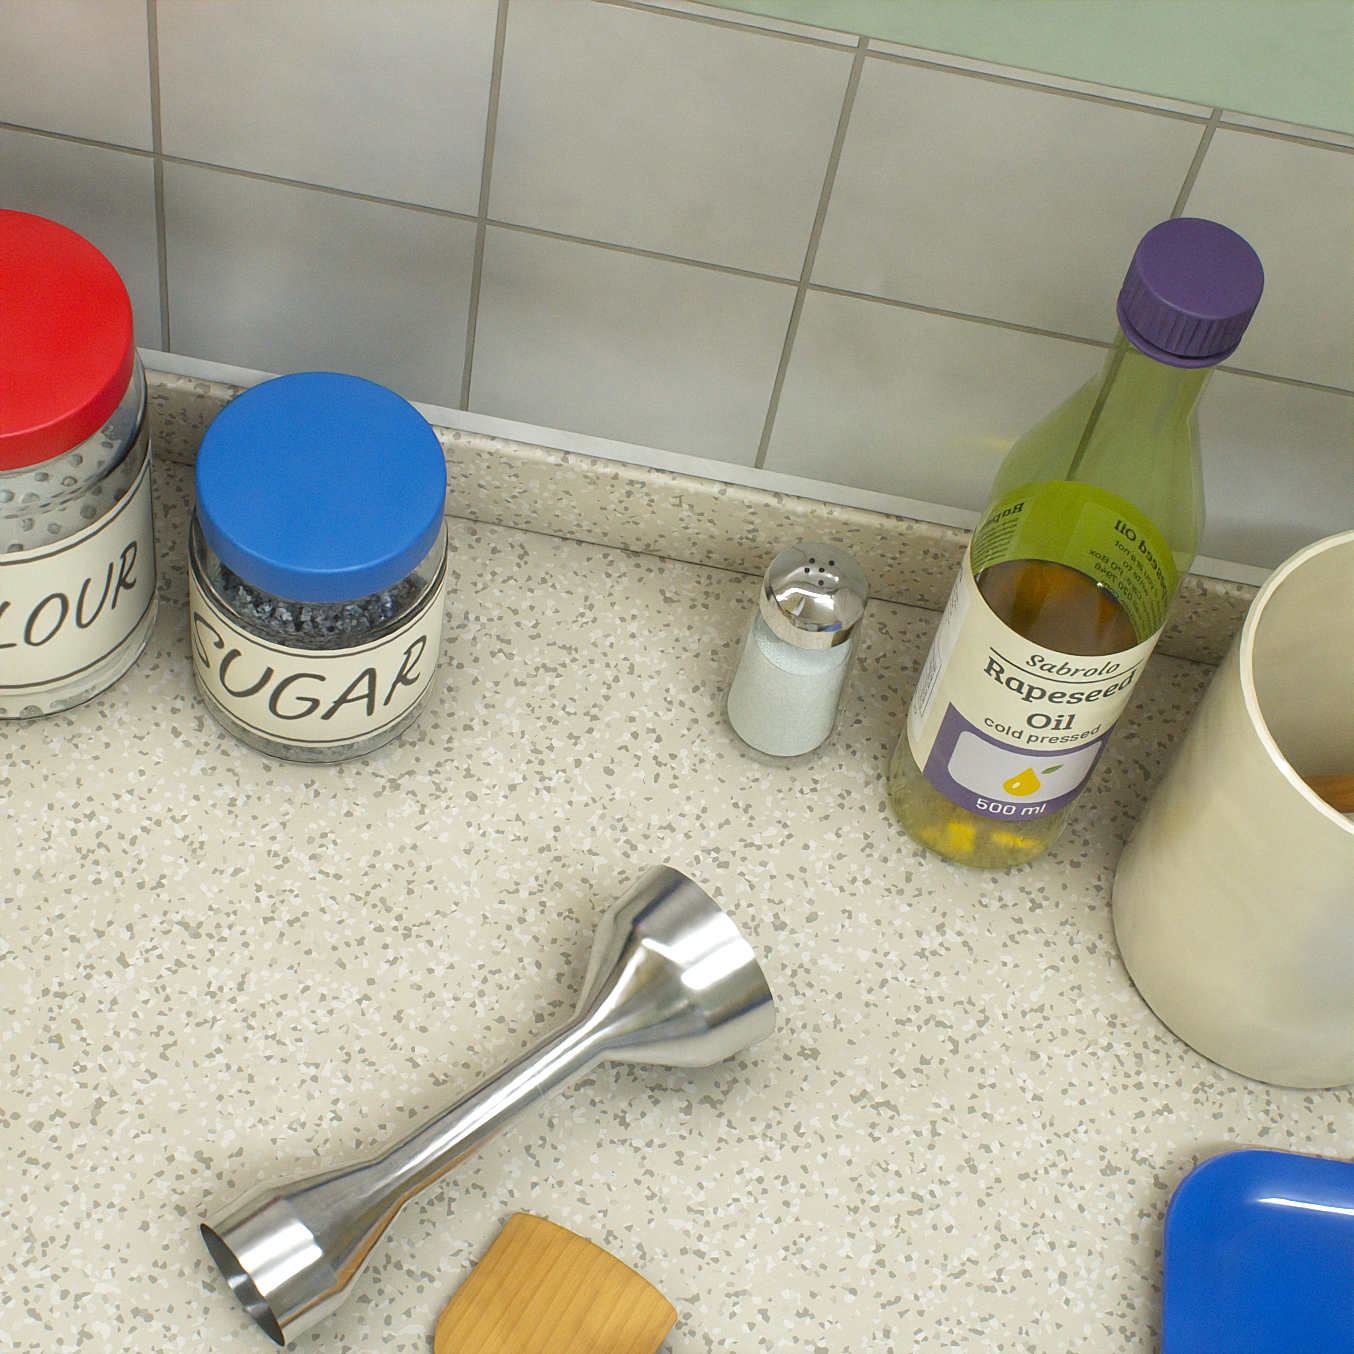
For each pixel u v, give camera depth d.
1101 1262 0.874
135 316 0.933
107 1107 0.857
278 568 0.838
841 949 0.919
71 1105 0.856
